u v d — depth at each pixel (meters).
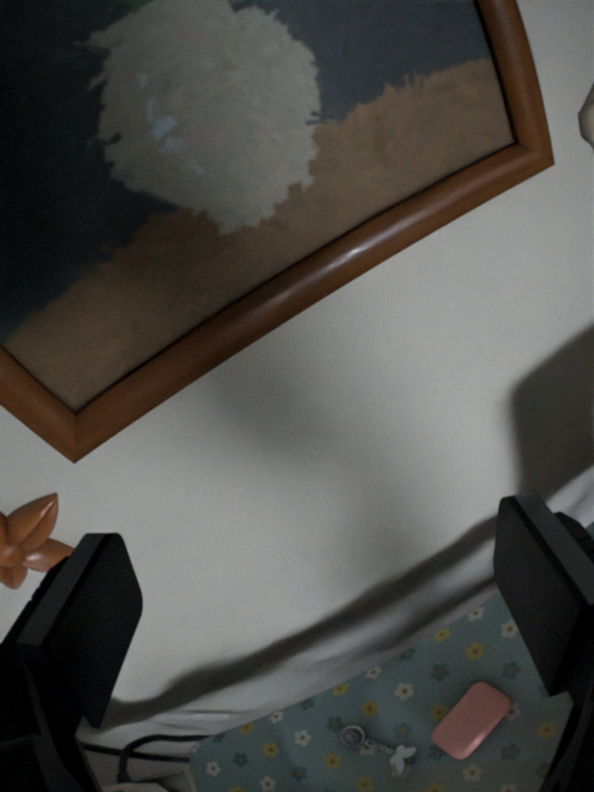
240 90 0.180
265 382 0.301
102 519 0.324
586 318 0.387
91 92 0.157
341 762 0.435
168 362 0.246
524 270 0.321
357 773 0.420
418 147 0.226
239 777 0.460
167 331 0.244
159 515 0.343
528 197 0.280
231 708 0.745
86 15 0.134
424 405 0.372
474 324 0.336
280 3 0.158
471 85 0.209
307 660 0.676
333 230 0.242
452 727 0.397
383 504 0.443
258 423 0.320
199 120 0.183
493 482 0.507
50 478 0.284
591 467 0.622
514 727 0.386
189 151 0.190
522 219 0.290
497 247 0.298
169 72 0.164
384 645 0.769
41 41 0.133
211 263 0.229
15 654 0.056
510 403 0.420
